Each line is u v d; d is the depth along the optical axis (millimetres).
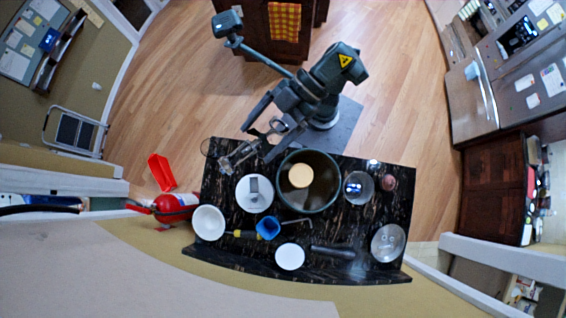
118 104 1740
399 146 1624
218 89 1720
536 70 429
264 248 643
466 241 1098
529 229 593
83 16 730
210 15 1906
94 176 1195
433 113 1676
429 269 599
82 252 104
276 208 664
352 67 280
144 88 1756
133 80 1784
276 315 137
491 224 972
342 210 661
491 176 1079
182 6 1980
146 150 1641
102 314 56
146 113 1704
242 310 135
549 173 569
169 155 1629
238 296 158
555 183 510
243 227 655
